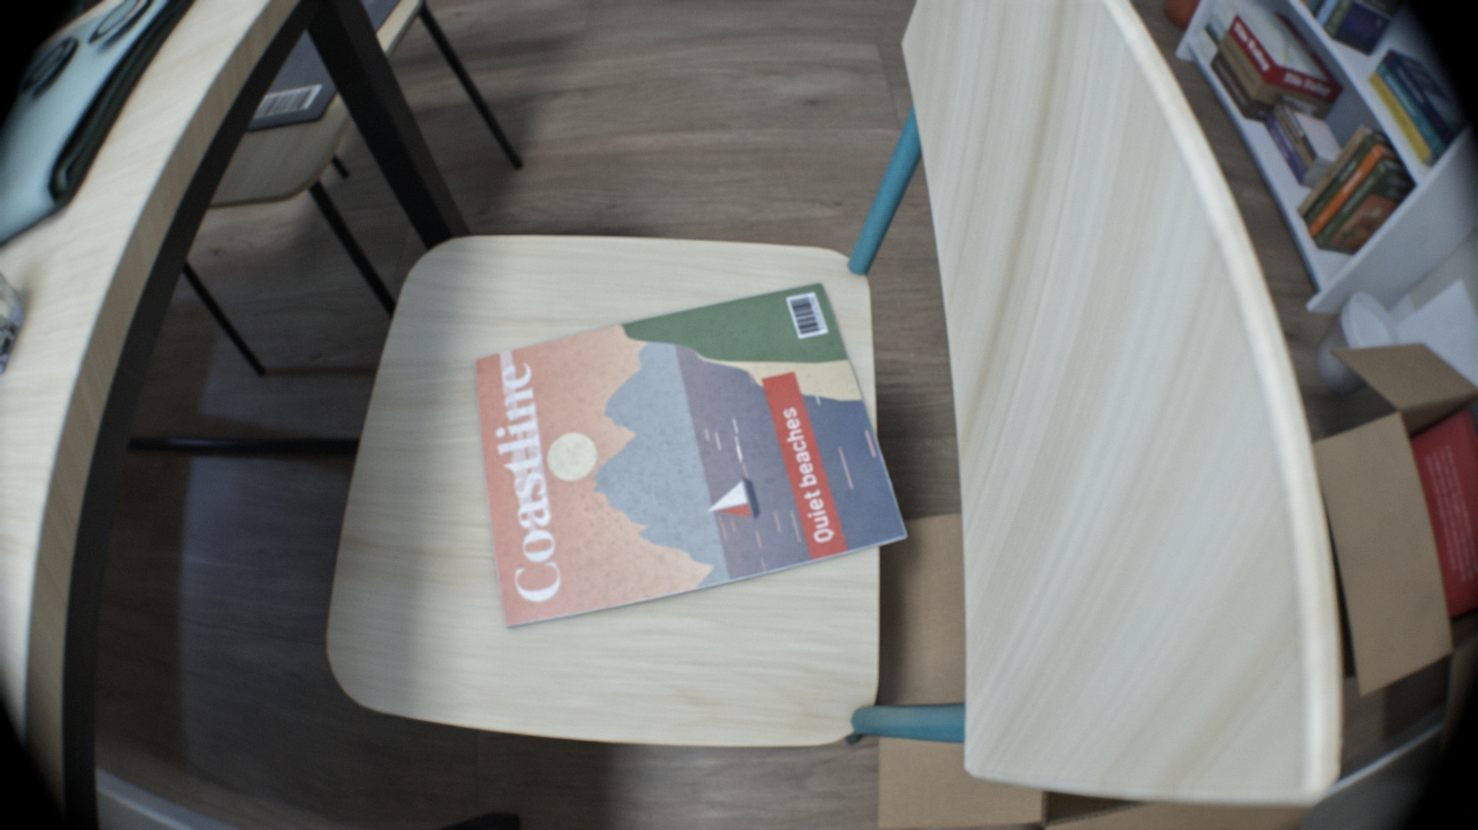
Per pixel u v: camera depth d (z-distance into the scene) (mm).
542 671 428
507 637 437
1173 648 123
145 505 935
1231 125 1280
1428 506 698
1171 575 129
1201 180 127
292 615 869
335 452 950
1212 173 125
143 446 953
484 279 553
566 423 494
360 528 467
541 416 496
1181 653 120
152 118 247
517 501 471
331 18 413
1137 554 143
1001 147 234
